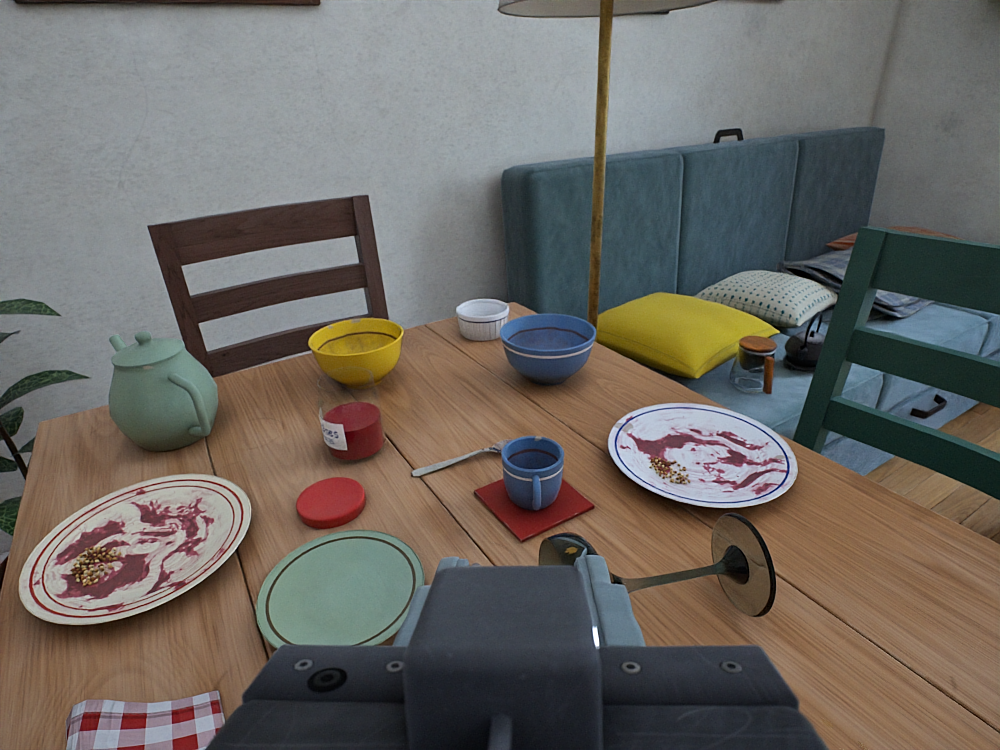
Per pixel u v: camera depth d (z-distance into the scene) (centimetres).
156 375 65.5
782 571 48.9
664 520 55.4
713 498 55.3
